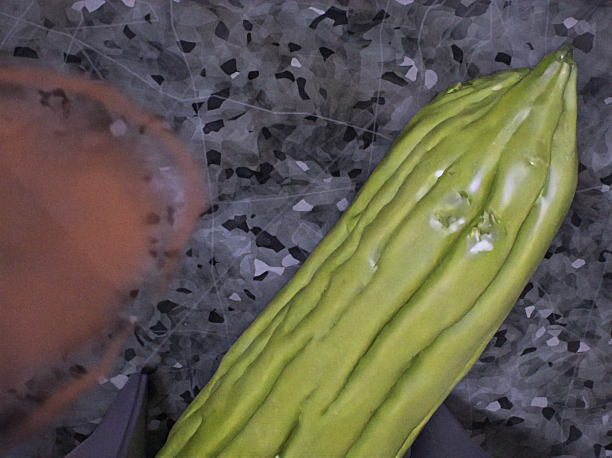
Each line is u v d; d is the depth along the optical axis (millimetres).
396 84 257
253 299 285
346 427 253
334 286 247
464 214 236
